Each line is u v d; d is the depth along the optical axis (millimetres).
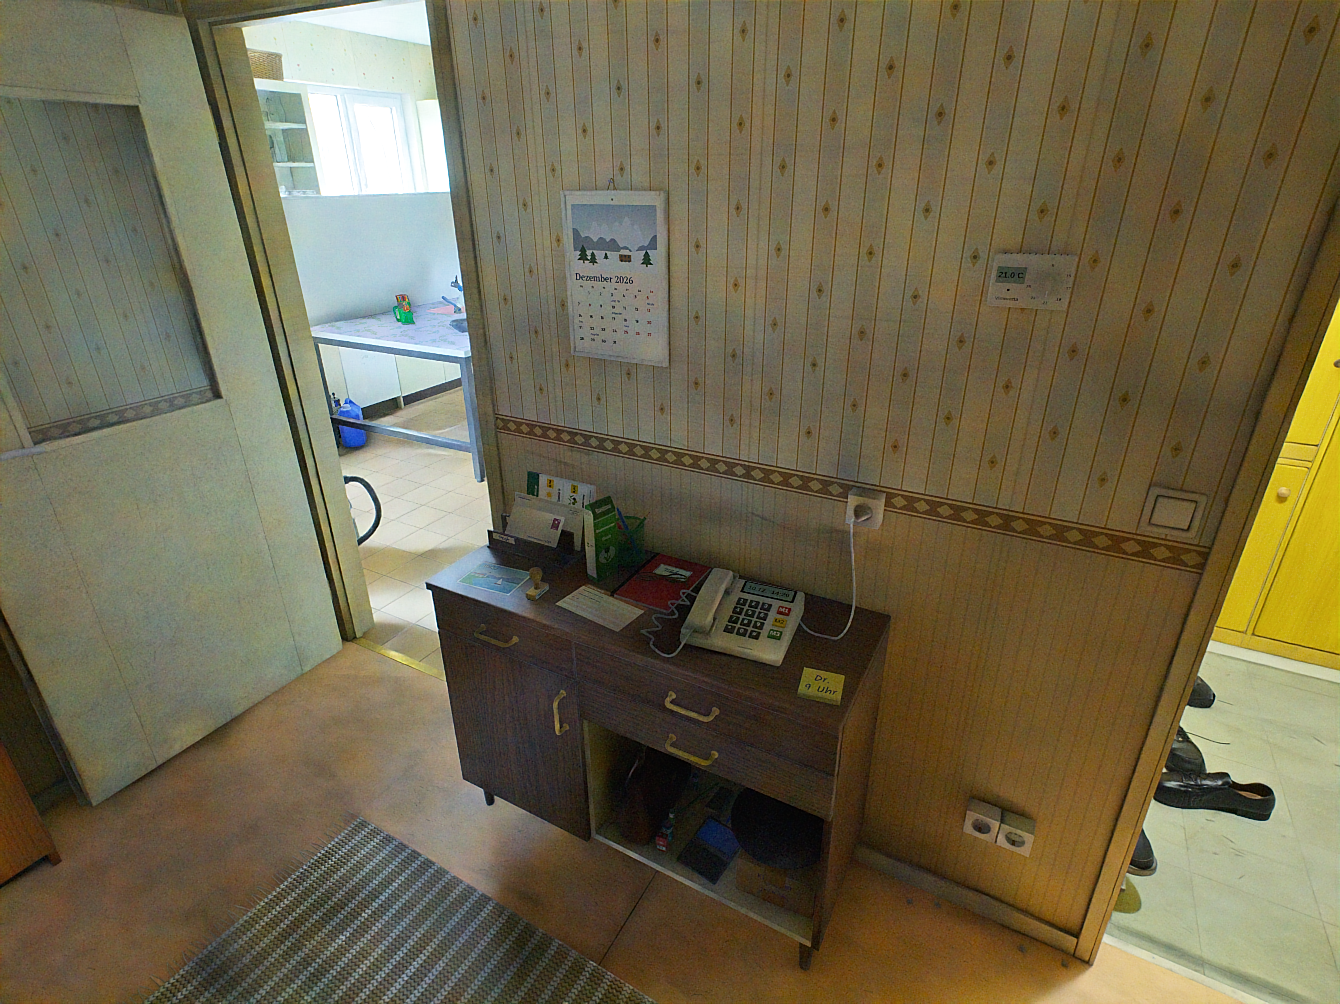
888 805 1733
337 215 4399
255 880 1810
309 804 2022
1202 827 1929
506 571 1702
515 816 1973
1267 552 2484
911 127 1185
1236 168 1012
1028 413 1256
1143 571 1260
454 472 4243
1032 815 1548
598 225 1530
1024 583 1370
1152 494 1200
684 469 1664
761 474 1567
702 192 1399
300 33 4780
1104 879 1507
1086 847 1513
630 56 1372
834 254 1319
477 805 2009
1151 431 1176
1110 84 1044
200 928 1700
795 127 1273
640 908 1725
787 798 1362
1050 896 1601
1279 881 1787
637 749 1880
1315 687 2438
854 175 1254
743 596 1499
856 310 1336
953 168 1177
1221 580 1196
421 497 3920
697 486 1664
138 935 1689
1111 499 1242
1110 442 1211
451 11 1526
